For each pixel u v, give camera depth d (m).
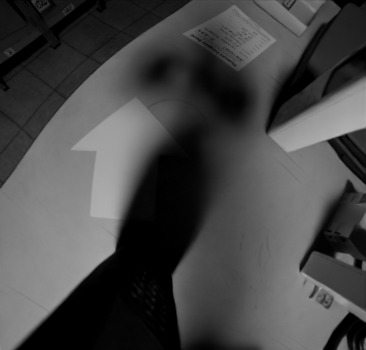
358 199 0.153
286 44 0.195
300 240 0.160
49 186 0.131
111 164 0.141
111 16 0.970
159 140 0.149
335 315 0.157
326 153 0.180
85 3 0.952
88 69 0.899
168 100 0.156
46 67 0.859
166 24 0.169
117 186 0.140
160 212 0.144
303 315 0.152
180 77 0.161
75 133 0.140
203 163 0.154
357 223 0.137
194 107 0.159
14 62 0.832
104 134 0.143
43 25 0.773
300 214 0.163
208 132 0.158
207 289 0.141
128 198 0.140
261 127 0.167
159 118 0.153
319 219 0.167
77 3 0.835
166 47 0.163
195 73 0.164
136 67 0.156
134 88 0.153
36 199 0.128
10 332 0.112
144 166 0.145
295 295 0.153
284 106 0.155
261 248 0.153
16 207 0.123
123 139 0.145
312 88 0.109
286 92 0.180
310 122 0.104
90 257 0.130
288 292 0.152
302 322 0.150
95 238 0.133
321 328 0.153
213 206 0.151
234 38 0.180
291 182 0.165
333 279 0.115
